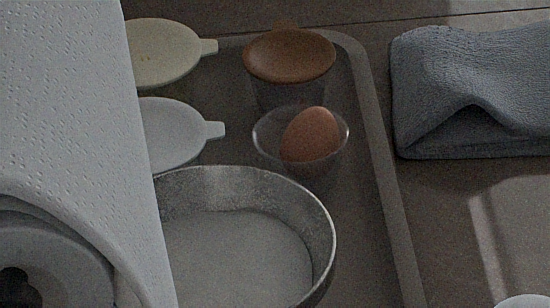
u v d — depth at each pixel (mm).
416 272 970
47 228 588
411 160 1089
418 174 1078
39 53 650
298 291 922
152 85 1057
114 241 615
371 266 1000
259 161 1086
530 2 1236
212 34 1217
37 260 595
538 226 1032
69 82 653
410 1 1243
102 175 634
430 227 1035
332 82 1155
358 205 1047
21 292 578
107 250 605
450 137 1081
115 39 725
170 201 971
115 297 920
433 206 1051
